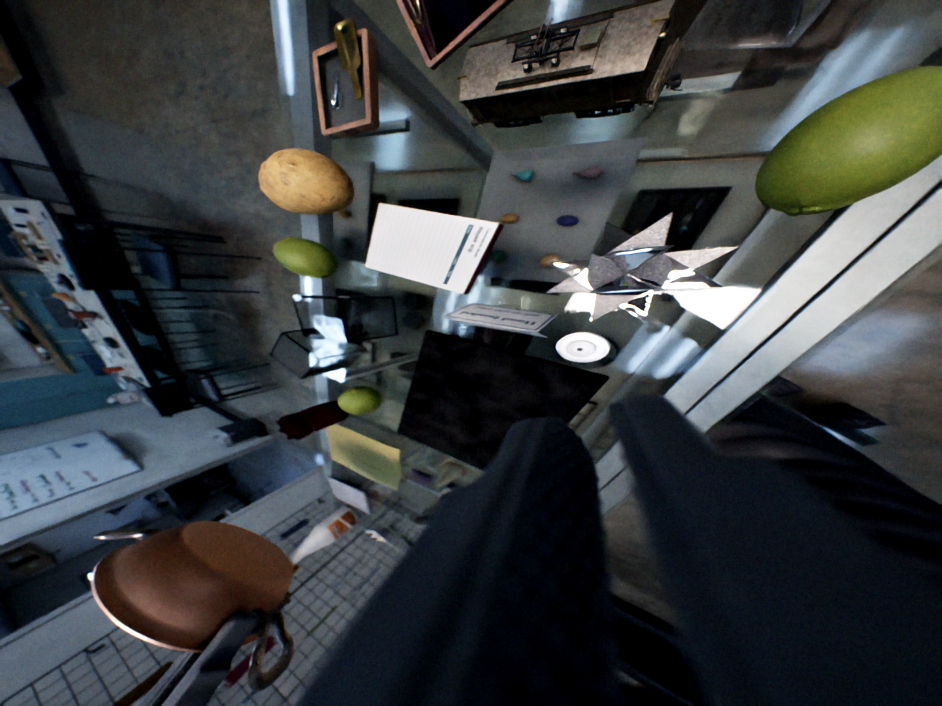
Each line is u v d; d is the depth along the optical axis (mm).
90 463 2690
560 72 147
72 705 1318
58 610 1632
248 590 254
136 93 1738
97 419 3344
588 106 167
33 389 2974
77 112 2145
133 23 1496
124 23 1525
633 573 1650
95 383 3335
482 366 309
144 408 3670
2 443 2812
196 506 5304
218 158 1666
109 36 1621
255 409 3299
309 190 248
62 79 2037
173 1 1324
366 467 571
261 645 239
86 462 2696
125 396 2343
